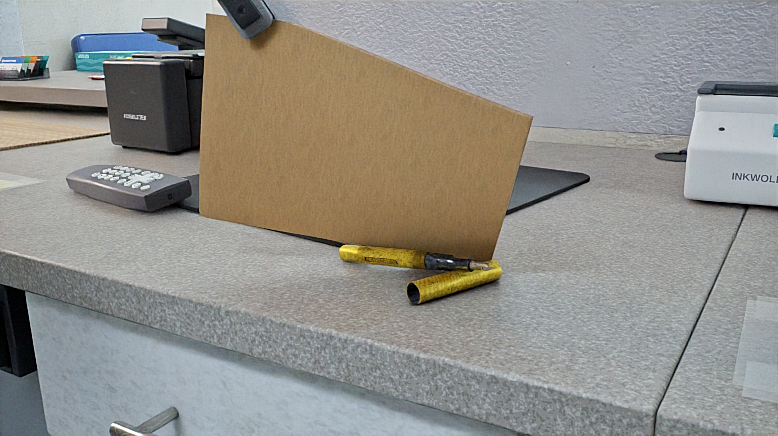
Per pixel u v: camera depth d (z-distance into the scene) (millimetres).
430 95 420
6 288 643
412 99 428
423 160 448
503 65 1052
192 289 477
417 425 419
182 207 690
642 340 389
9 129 1244
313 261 530
